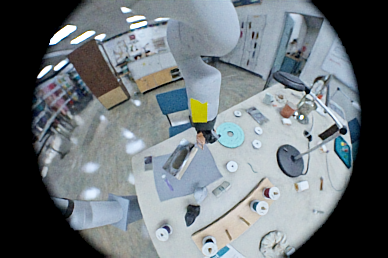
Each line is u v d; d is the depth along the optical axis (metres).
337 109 0.417
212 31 0.059
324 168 0.198
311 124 0.386
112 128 1.526
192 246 0.145
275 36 1.391
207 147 0.397
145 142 1.263
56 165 0.796
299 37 1.837
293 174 0.233
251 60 2.450
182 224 0.201
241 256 0.099
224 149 0.384
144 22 3.821
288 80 0.195
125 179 0.882
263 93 0.651
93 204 0.130
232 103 1.685
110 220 0.143
